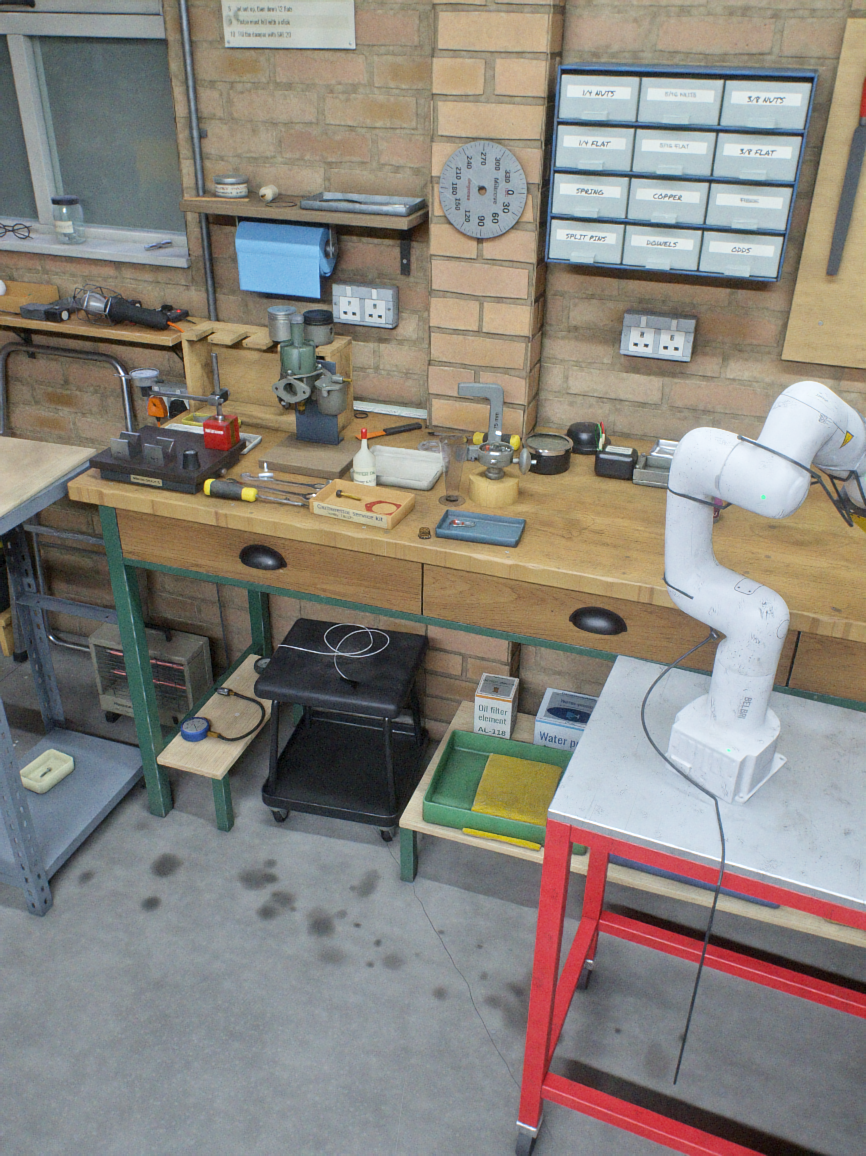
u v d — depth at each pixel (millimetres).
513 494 1876
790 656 1642
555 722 2269
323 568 1875
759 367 2036
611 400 2173
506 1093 1799
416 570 1807
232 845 2323
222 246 2304
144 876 2235
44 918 2128
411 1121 1750
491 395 1994
